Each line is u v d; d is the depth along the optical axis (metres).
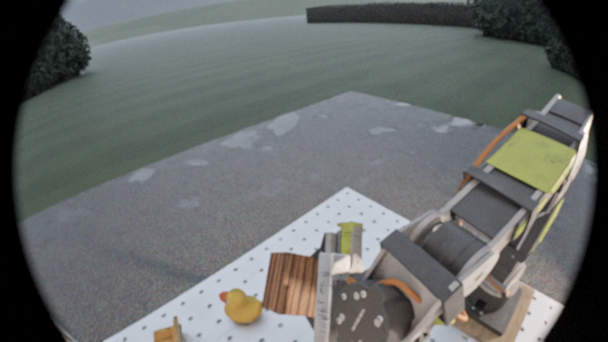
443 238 0.223
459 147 2.794
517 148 0.261
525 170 0.240
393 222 0.783
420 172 2.436
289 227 0.794
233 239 1.873
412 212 1.986
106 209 2.252
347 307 0.221
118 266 1.691
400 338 0.205
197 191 2.413
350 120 3.630
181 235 1.934
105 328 1.298
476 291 0.501
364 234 0.750
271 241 0.751
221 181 2.531
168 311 0.576
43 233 1.983
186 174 2.687
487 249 0.204
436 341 0.483
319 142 3.112
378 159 2.688
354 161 2.685
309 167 2.643
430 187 2.232
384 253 0.239
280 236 0.766
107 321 1.337
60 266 1.675
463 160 2.563
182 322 0.553
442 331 0.499
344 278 0.258
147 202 2.312
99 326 1.304
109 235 1.959
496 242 0.208
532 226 0.353
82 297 1.464
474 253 0.203
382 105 4.072
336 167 2.609
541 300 0.511
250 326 0.543
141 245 1.859
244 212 2.118
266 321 0.552
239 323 0.550
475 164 0.264
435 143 2.904
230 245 1.825
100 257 1.761
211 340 0.518
